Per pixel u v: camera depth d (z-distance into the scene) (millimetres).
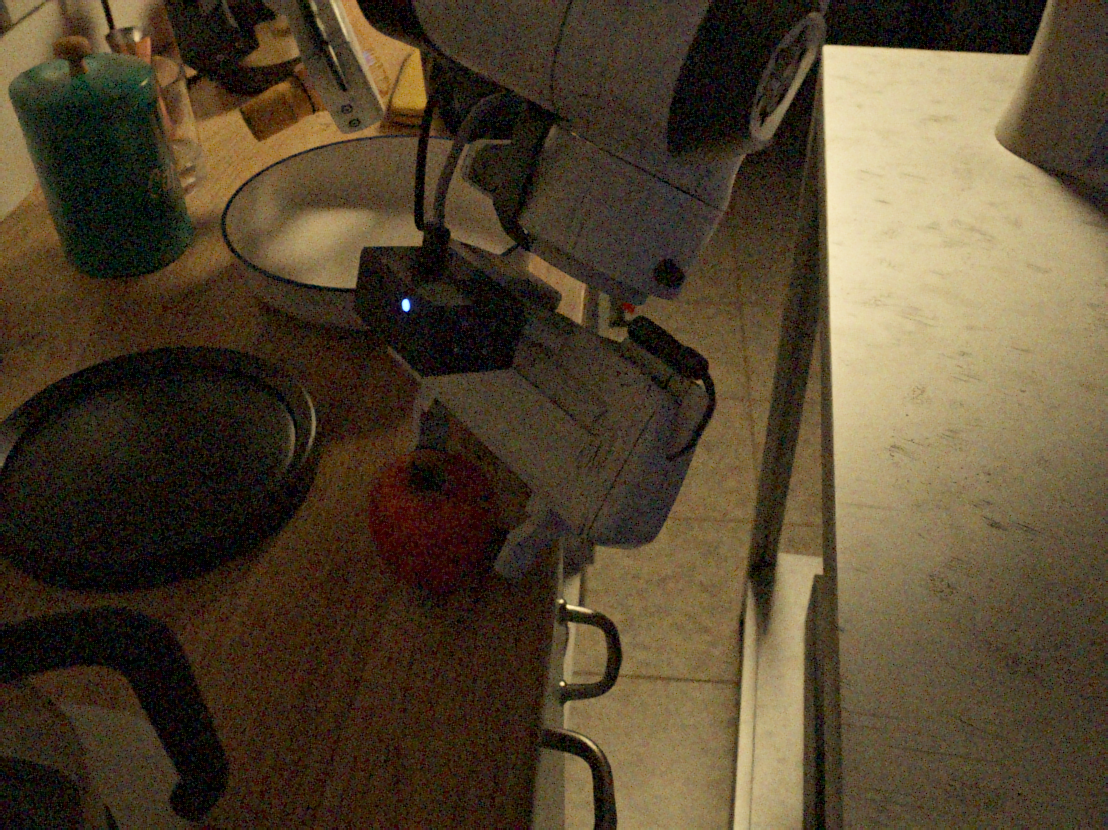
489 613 525
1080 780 462
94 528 551
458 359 446
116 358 654
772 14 359
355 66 722
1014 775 464
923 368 689
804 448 1977
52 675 500
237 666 502
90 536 547
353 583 541
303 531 570
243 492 571
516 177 480
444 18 392
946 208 850
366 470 606
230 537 544
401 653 507
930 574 554
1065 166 889
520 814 442
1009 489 602
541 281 557
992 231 821
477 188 526
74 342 708
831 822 487
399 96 960
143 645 306
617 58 364
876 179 889
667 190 457
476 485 514
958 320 730
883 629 527
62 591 540
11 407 656
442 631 517
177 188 773
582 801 1435
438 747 467
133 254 760
